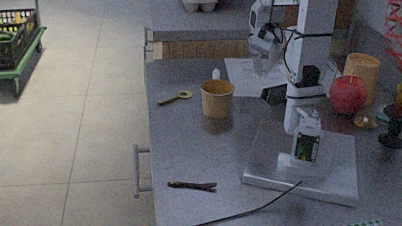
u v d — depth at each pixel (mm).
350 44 1101
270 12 666
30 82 2730
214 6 1219
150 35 3610
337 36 1141
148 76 955
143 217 1678
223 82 823
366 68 834
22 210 1677
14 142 2108
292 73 638
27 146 2082
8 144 2090
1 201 1717
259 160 655
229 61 1049
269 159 658
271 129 738
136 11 4251
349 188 599
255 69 813
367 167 674
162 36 1066
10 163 1951
